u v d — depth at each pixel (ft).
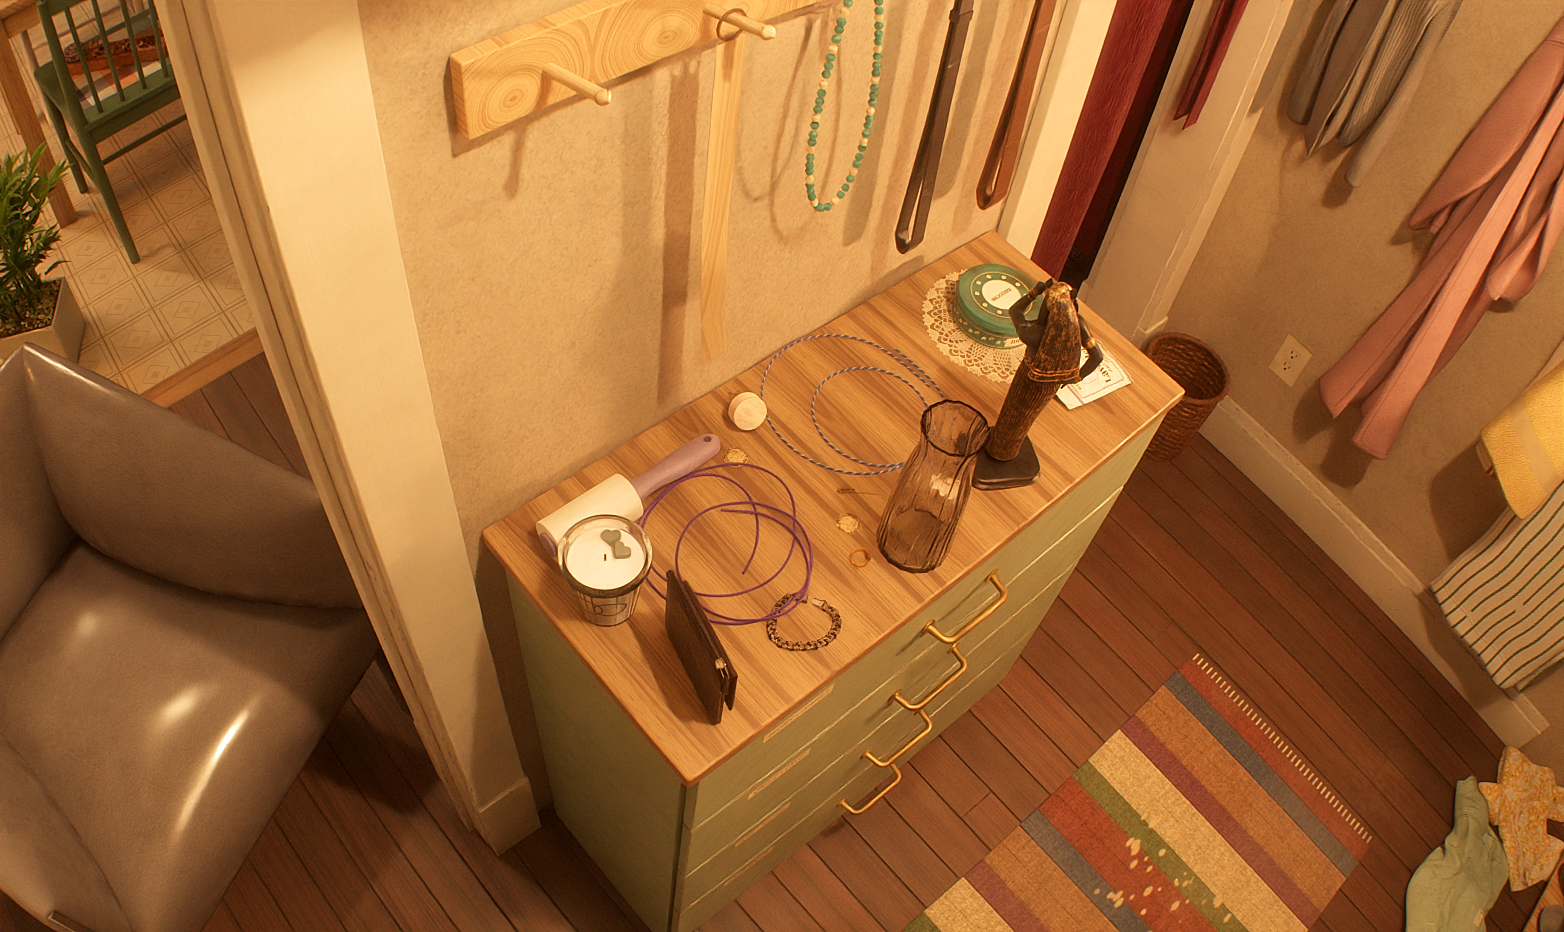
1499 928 6.101
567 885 6.206
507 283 3.080
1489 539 5.979
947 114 3.588
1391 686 7.116
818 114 3.169
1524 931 5.792
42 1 6.319
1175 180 6.649
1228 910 6.212
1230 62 5.770
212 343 8.212
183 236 8.862
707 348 3.657
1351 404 6.592
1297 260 6.685
